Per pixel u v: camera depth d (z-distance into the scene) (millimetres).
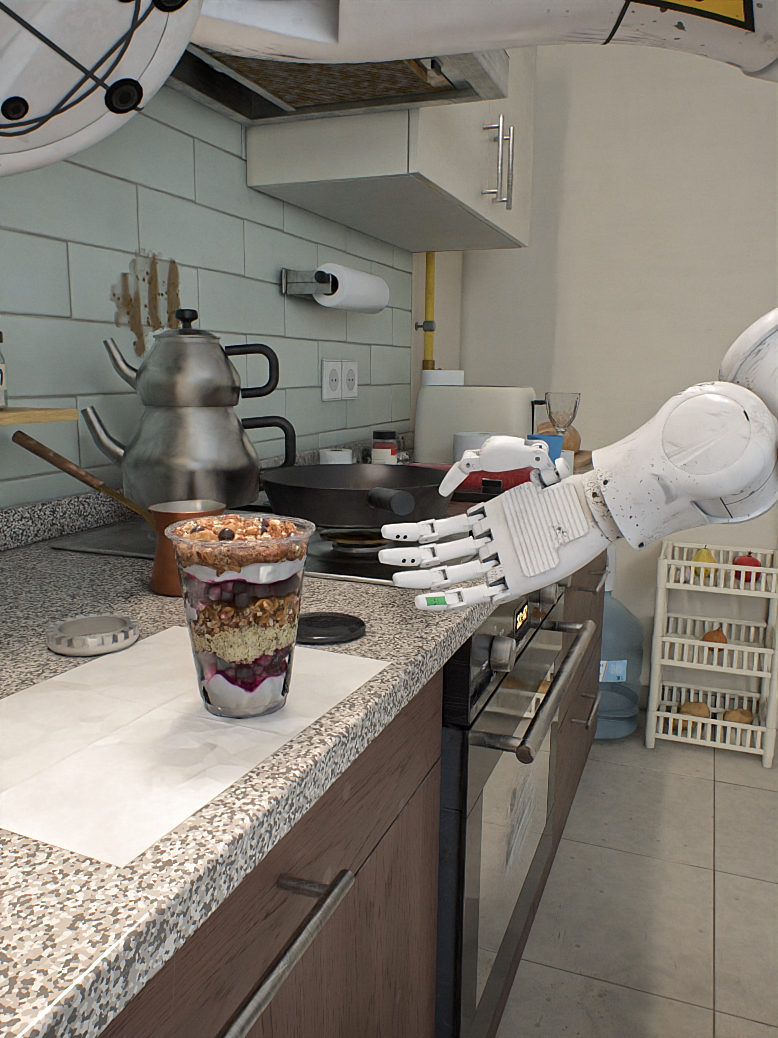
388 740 709
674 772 2352
